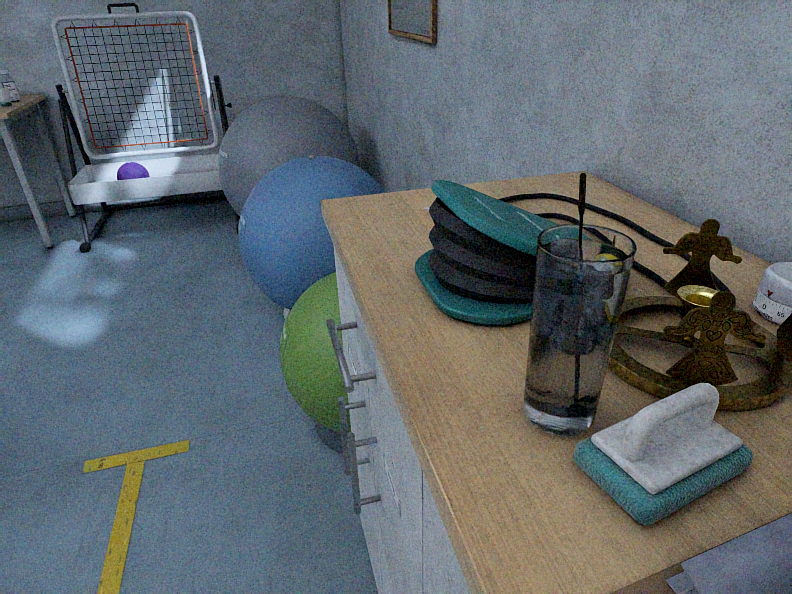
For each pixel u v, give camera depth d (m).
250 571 1.288
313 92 3.526
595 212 0.834
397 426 0.598
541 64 1.151
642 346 0.521
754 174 0.691
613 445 0.369
